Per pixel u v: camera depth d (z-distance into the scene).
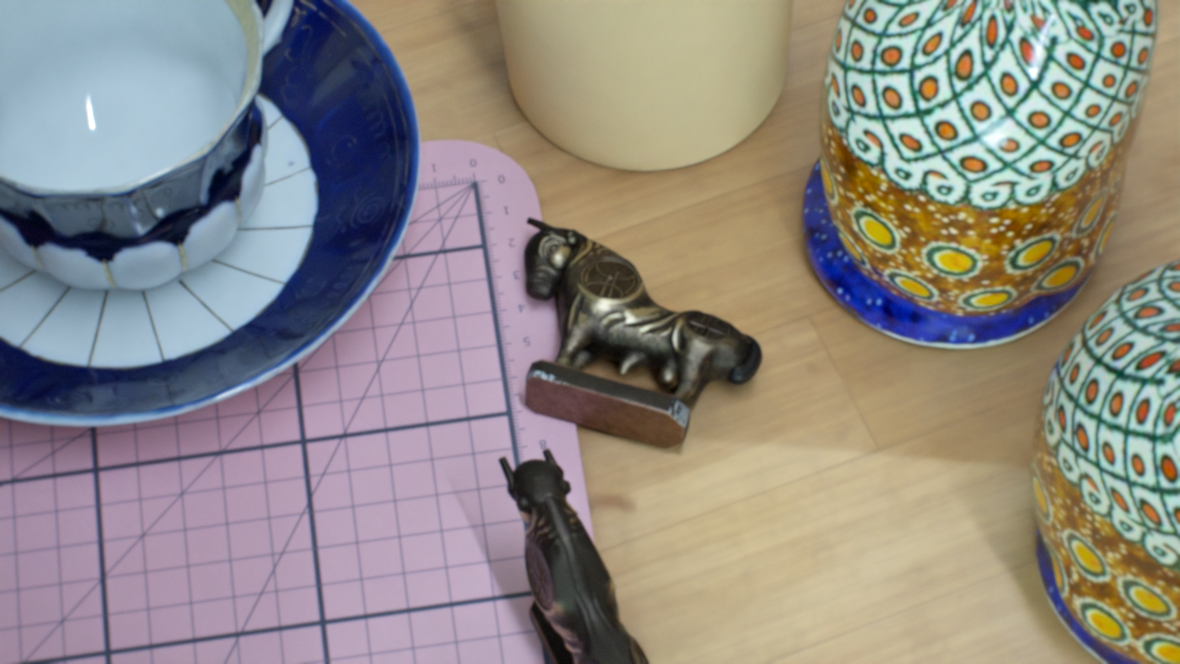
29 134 0.788
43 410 0.744
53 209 0.733
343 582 0.743
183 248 0.758
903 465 0.758
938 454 0.759
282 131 0.807
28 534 0.753
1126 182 0.801
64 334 0.776
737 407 0.769
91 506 0.756
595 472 0.760
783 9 0.783
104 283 0.763
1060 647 0.730
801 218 0.791
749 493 0.755
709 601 0.740
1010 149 0.707
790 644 0.733
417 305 0.785
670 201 0.803
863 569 0.743
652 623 0.737
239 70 0.762
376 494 0.755
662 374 0.761
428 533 0.749
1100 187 0.734
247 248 0.789
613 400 0.750
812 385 0.771
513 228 0.797
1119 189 0.756
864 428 0.764
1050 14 0.701
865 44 0.716
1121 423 0.657
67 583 0.745
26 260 0.764
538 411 0.764
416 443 0.763
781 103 0.819
